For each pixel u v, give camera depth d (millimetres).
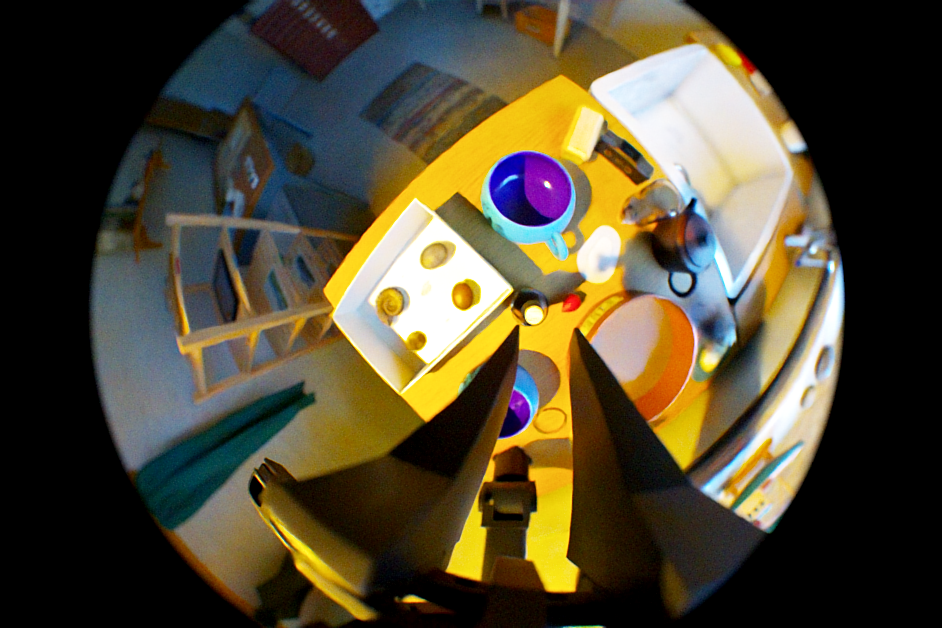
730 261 203
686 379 182
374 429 928
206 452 228
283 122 888
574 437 56
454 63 897
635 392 251
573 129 180
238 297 420
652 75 147
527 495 193
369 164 1167
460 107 978
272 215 1133
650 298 226
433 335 295
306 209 1334
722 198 291
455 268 272
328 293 326
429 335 296
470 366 295
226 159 533
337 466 636
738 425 126
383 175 1164
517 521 167
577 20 549
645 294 184
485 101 941
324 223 1315
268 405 529
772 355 109
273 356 707
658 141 321
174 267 225
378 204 1206
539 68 805
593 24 505
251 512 247
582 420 51
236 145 499
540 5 553
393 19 800
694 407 215
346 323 273
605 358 254
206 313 477
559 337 263
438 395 315
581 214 229
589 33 585
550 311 260
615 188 211
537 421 291
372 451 824
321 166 1242
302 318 629
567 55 720
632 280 229
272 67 1071
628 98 216
